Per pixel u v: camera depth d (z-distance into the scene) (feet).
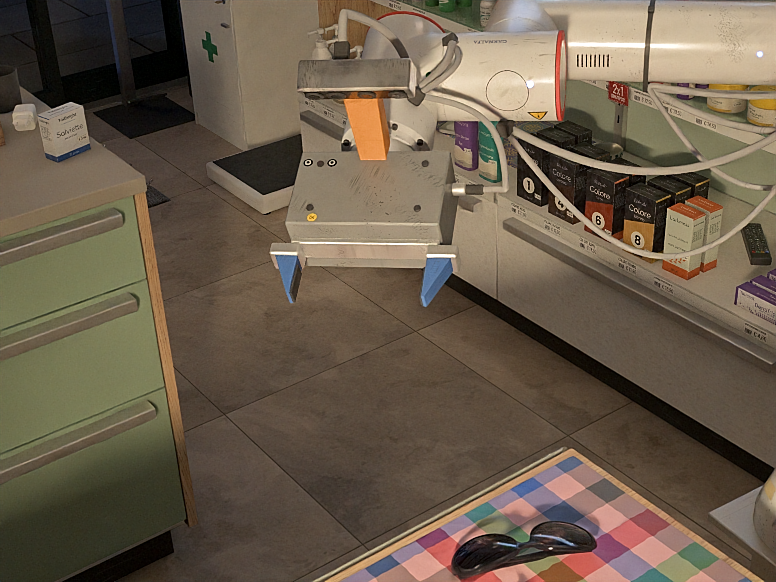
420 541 3.890
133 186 6.788
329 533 8.519
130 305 7.001
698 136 9.852
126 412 7.384
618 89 9.020
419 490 8.881
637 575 3.720
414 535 3.920
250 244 12.306
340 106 11.770
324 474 9.085
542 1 3.711
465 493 8.832
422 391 9.961
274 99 14.124
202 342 10.743
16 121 7.345
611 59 3.645
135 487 7.714
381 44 3.505
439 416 9.655
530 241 9.669
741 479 8.843
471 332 10.709
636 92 8.902
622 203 9.053
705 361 8.637
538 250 9.807
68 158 7.059
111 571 8.138
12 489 7.154
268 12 13.604
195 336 10.834
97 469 7.474
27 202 6.568
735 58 3.566
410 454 9.251
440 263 3.112
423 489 8.889
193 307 11.273
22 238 6.516
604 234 3.620
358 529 8.542
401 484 8.948
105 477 7.537
